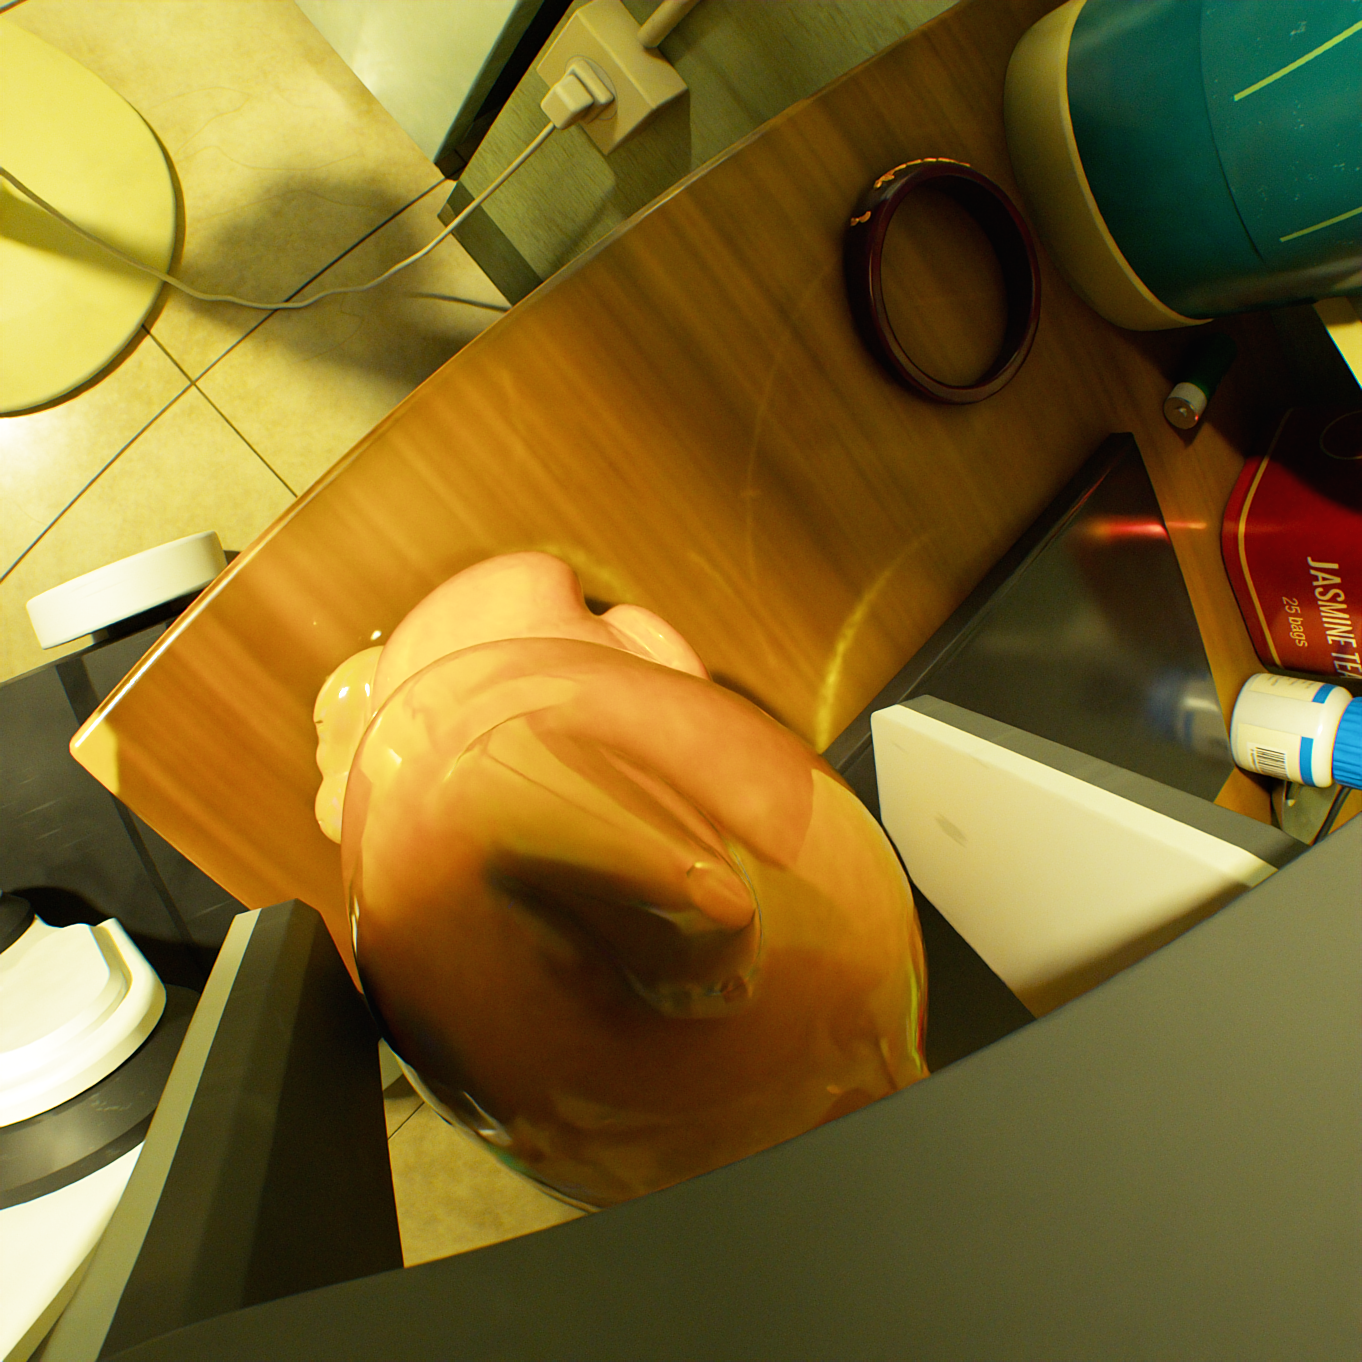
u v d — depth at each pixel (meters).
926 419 0.231
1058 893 0.069
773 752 0.082
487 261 0.877
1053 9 0.236
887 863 0.086
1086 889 0.065
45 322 0.665
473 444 0.176
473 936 0.068
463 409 0.174
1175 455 0.292
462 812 0.070
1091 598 0.261
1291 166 0.167
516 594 0.147
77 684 0.613
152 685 0.153
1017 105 0.225
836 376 0.215
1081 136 0.210
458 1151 1.049
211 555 0.698
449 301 0.890
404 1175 1.016
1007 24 0.227
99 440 0.744
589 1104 0.067
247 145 0.755
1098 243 0.228
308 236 0.806
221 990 0.064
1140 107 0.190
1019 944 0.077
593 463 0.189
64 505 0.738
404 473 0.171
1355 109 0.151
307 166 0.789
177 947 0.701
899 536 0.233
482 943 0.068
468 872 0.069
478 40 0.592
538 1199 1.119
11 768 0.613
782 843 0.075
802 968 0.071
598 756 0.067
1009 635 0.245
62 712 0.630
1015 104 0.225
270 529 0.161
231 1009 0.061
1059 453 0.259
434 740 0.079
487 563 0.157
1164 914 0.056
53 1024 0.295
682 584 0.204
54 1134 0.269
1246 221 0.187
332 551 0.167
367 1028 0.083
